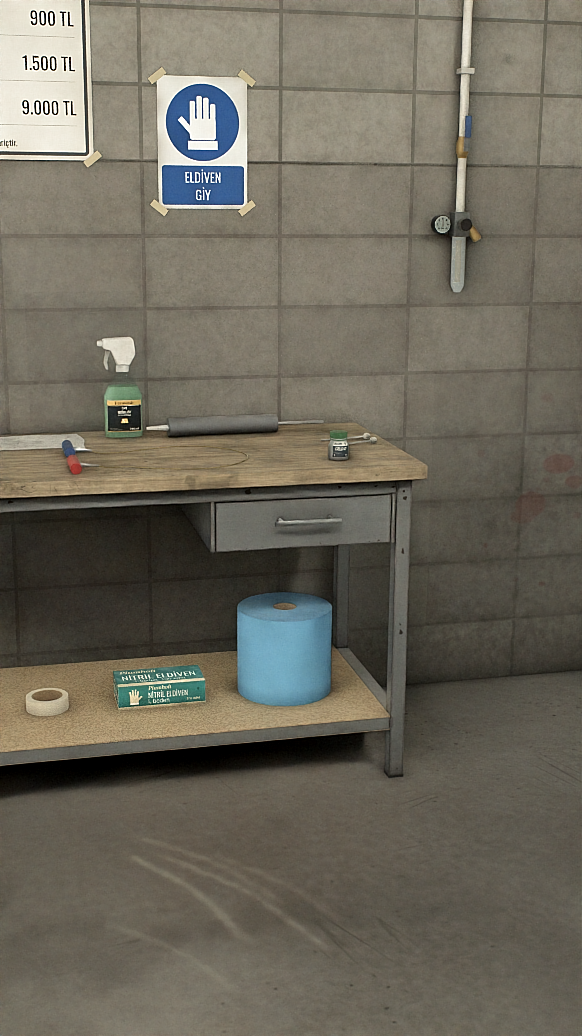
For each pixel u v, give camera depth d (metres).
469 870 2.982
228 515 3.166
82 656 3.825
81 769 3.487
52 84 3.417
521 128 3.753
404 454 3.359
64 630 3.792
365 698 3.522
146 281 3.603
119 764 3.519
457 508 3.998
